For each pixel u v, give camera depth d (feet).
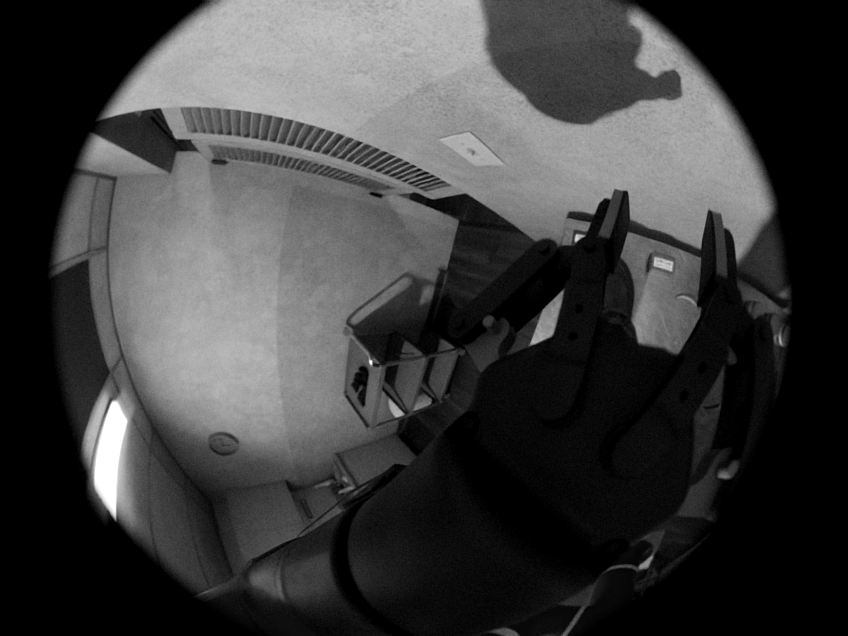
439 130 0.951
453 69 0.463
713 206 0.292
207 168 1.922
